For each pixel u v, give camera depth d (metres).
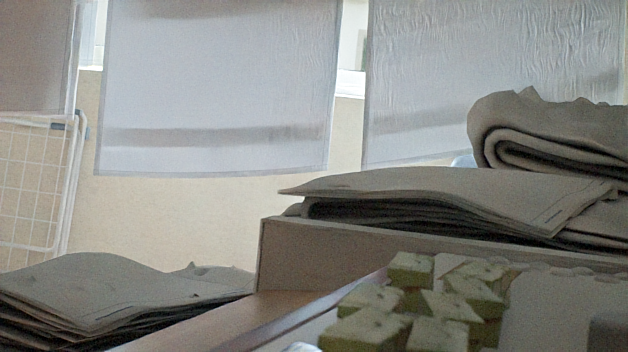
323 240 1.421
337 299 1.006
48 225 4.937
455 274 0.972
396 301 0.812
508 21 3.056
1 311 1.507
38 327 1.504
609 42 2.982
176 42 3.341
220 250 4.741
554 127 2.099
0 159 4.996
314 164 3.216
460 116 3.092
